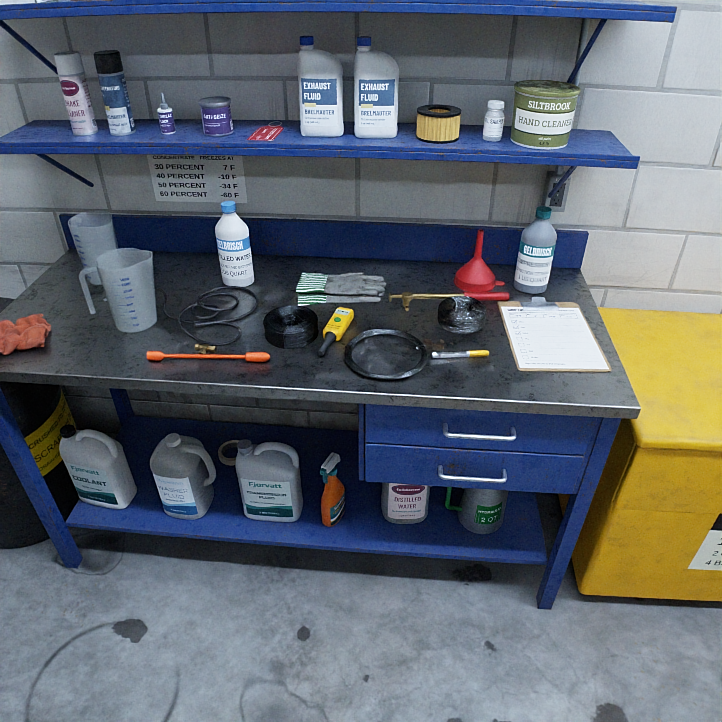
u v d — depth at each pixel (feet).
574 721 5.176
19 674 5.487
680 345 5.654
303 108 4.799
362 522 6.218
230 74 5.259
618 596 6.193
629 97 5.057
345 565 6.539
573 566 6.261
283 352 4.778
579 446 4.604
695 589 5.795
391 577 6.415
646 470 4.855
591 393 4.355
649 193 5.548
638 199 5.593
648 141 5.264
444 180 5.676
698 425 4.733
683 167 5.374
